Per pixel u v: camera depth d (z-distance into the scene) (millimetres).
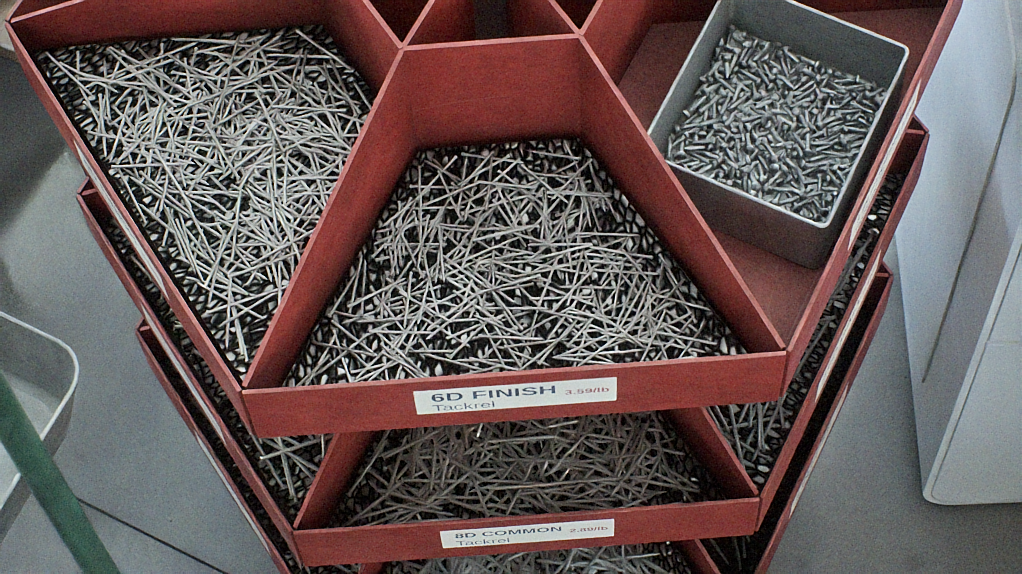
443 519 1814
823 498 2456
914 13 1732
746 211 1592
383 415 1552
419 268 1598
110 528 2468
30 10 1697
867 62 1674
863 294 1888
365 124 1537
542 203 1624
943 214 2198
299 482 1811
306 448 1826
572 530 1783
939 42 1666
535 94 1607
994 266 1952
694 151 1672
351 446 1814
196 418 2182
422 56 1551
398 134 1607
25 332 1492
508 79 1586
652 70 1713
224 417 1862
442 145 1663
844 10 1732
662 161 1530
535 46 1549
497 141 1663
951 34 2112
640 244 1606
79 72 1678
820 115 1676
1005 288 1954
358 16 1602
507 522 1758
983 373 2109
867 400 2513
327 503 1813
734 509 1766
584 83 1587
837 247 1545
